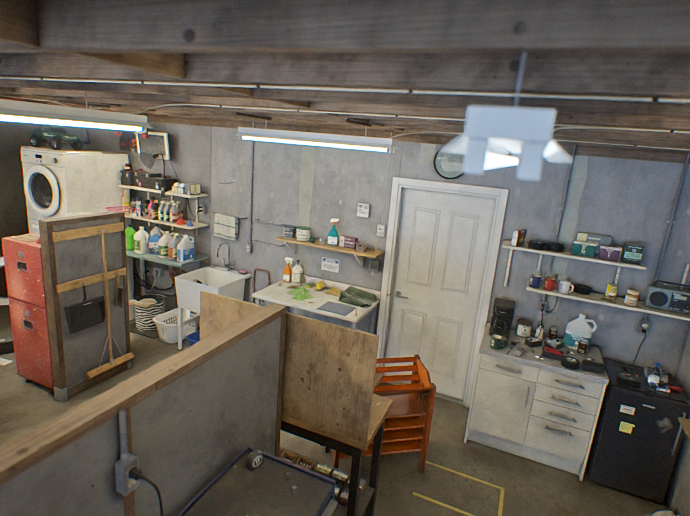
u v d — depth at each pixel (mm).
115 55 1110
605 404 3163
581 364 3168
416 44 659
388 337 4415
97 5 891
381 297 4259
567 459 3364
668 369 3411
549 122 543
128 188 5161
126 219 5209
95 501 1285
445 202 3926
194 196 4657
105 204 4917
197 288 4414
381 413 2433
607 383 3047
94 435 1242
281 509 1680
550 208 3525
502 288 3798
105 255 3751
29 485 1087
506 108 559
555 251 3381
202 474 1759
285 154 4395
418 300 4210
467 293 4006
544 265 3626
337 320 4527
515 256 3703
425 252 4084
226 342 1753
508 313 3529
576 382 3166
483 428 3520
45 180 4833
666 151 3148
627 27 554
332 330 2121
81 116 2036
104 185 4865
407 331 4313
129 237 4948
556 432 3293
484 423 3508
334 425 2226
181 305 4569
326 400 2216
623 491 3220
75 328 3595
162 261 4736
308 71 1168
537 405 3311
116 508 1365
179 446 1597
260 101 2164
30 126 5511
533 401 3317
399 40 668
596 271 3480
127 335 4217
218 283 4905
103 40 903
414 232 4095
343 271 4389
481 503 2996
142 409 1396
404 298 4264
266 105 2155
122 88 1972
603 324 3534
